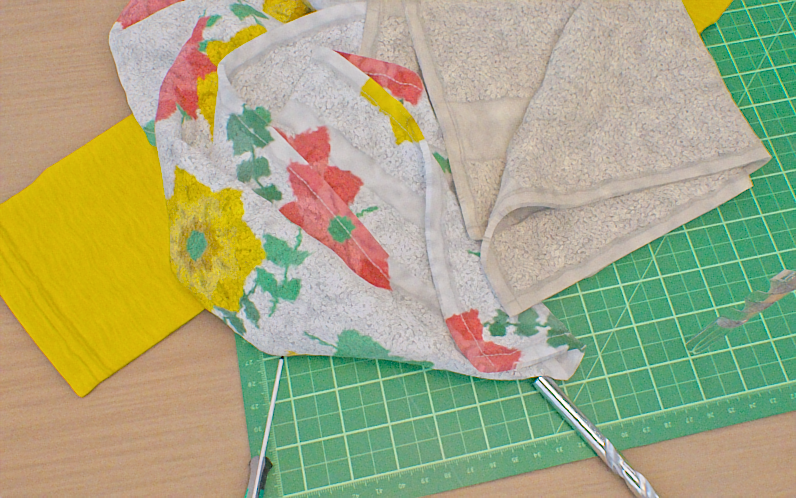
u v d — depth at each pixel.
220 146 0.429
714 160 0.463
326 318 0.401
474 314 0.428
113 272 0.448
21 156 0.480
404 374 0.429
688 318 0.444
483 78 0.454
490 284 0.435
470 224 0.433
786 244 0.463
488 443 0.416
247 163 0.421
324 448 0.413
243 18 0.459
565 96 0.452
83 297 0.442
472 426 0.419
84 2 0.526
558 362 0.421
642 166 0.463
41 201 0.464
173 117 0.437
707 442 0.420
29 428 0.417
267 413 0.420
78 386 0.422
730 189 0.461
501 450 0.414
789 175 0.481
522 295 0.428
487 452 0.414
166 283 0.446
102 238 0.456
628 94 0.472
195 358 0.433
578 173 0.459
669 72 0.476
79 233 0.457
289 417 0.419
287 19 0.511
